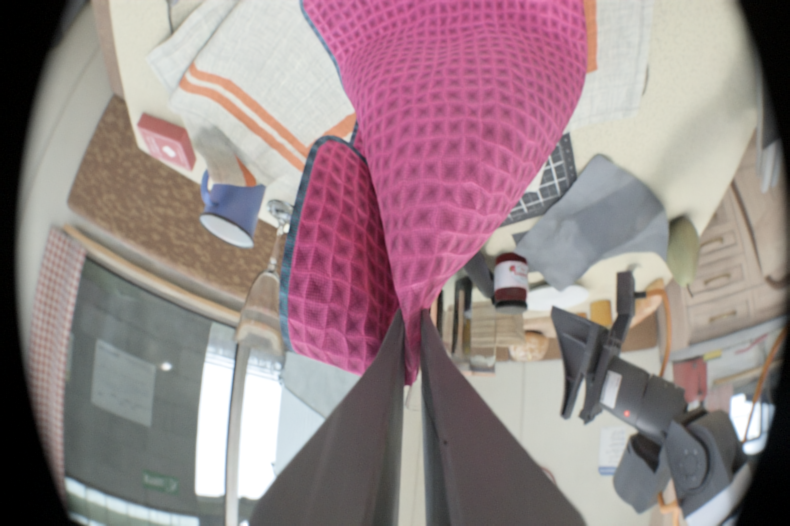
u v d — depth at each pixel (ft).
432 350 0.216
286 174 0.962
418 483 4.806
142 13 0.290
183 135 0.710
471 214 0.270
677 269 0.677
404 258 0.265
